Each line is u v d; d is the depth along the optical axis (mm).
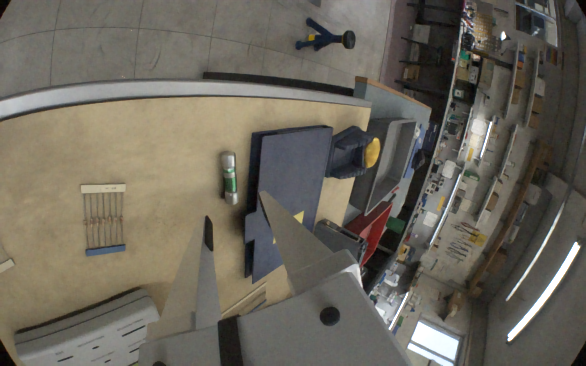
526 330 1371
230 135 212
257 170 255
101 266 145
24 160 81
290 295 472
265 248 296
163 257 196
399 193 1326
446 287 3323
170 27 726
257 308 379
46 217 101
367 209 636
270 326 65
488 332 2257
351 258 89
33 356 62
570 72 1438
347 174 369
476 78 2273
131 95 130
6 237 73
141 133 146
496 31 2110
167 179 176
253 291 342
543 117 1973
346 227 683
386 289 3268
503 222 2583
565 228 1451
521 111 2200
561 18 1190
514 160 2412
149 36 681
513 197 2494
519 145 2322
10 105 62
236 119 210
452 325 2556
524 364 1014
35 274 95
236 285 304
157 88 143
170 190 182
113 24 553
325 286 72
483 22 2107
